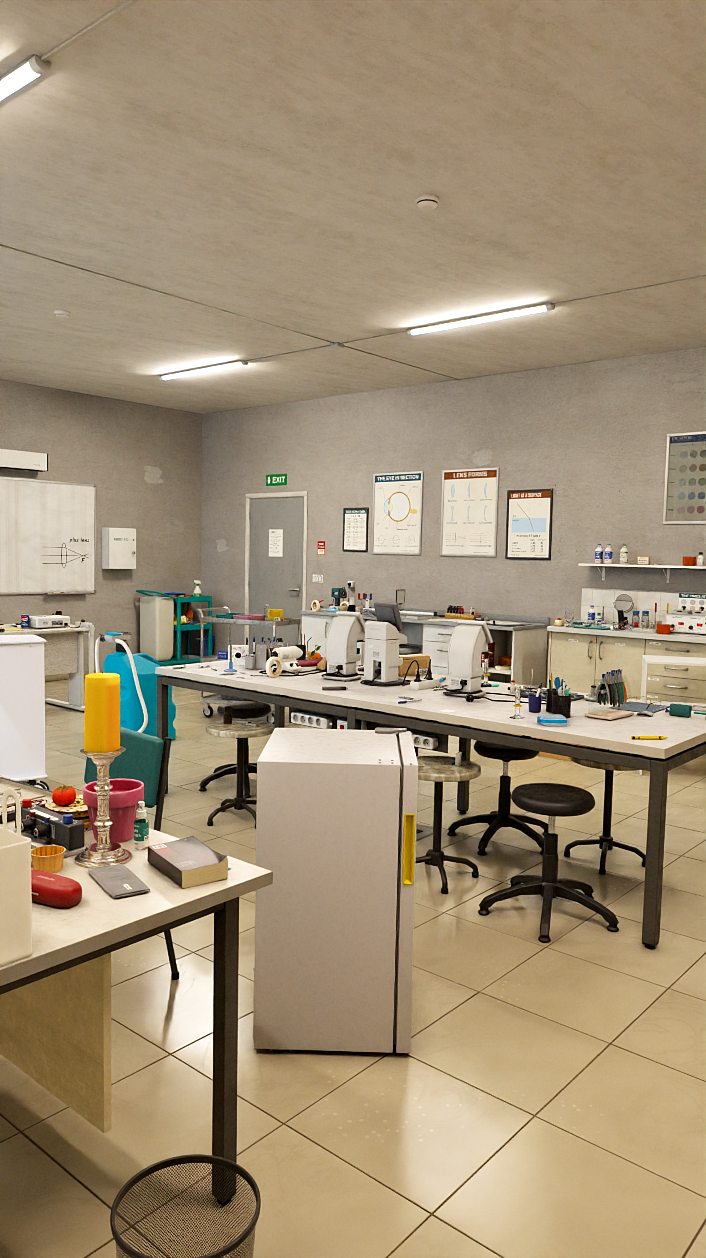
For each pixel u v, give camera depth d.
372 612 8.554
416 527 8.837
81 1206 1.933
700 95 3.211
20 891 1.464
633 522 7.385
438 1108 2.301
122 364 8.081
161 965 3.064
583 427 7.632
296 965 2.508
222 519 10.730
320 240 4.777
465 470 8.421
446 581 8.641
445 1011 2.792
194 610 11.005
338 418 9.441
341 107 3.350
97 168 3.931
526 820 4.520
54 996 1.815
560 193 4.098
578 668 7.148
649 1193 2.007
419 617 8.155
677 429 7.109
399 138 3.590
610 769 3.998
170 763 5.970
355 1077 2.430
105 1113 1.720
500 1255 1.822
